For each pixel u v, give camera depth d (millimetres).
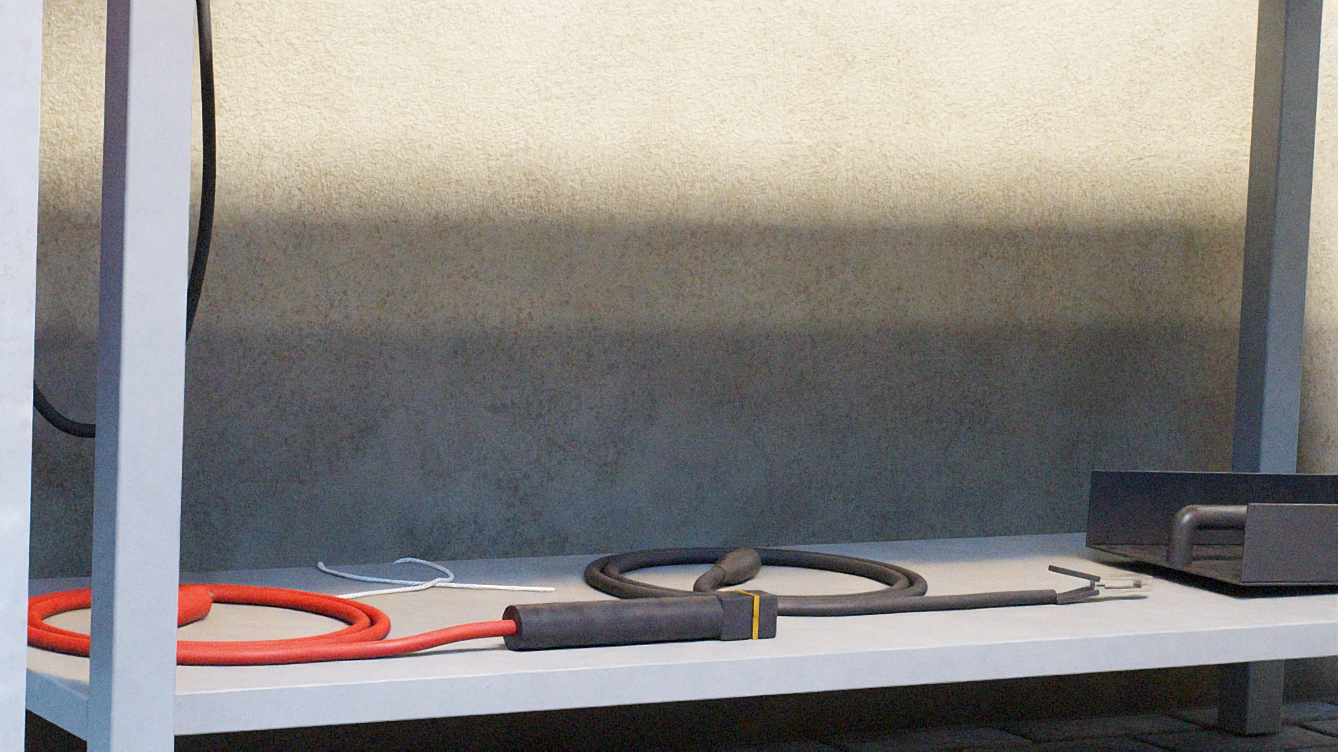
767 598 2711
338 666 2530
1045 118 3418
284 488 3058
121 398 2315
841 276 3320
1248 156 3546
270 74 3012
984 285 3402
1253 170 3425
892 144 3333
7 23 2145
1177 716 3545
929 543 3258
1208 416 3555
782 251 3285
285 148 3026
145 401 2322
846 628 2779
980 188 3388
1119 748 3370
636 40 3185
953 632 2782
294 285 3043
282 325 3041
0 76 2147
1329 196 3604
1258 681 3448
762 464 3298
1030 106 3407
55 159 2924
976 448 3418
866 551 3191
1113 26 3447
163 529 2338
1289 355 3425
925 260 3365
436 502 3133
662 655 2628
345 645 2550
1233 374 3566
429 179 3096
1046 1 3404
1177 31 3486
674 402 3244
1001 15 3380
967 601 2888
